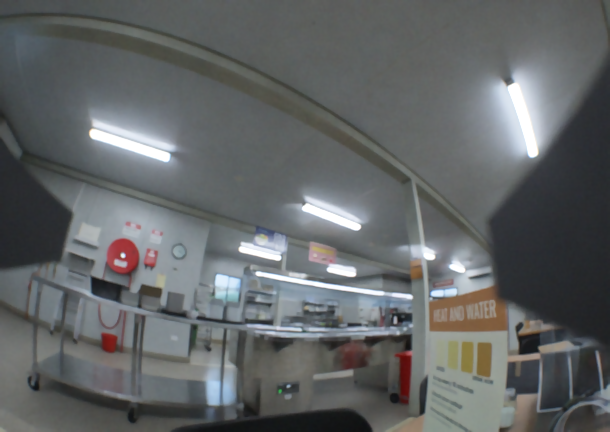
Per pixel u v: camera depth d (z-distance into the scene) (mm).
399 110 1766
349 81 1556
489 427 157
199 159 2540
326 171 2720
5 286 1238
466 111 1610
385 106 1749
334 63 1413
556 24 493
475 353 238
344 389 2658
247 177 2906
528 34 722
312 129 2091
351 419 396
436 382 316
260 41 1242
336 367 2097
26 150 1677
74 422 525
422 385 559
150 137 2102
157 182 3010
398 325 6944
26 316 1422
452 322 313
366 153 2171
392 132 2029
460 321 291
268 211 3822
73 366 944
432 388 323
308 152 2414
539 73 962
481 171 2342
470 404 211
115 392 941
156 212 3414
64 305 1191
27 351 810
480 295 254
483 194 2798
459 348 278
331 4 973
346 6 978
